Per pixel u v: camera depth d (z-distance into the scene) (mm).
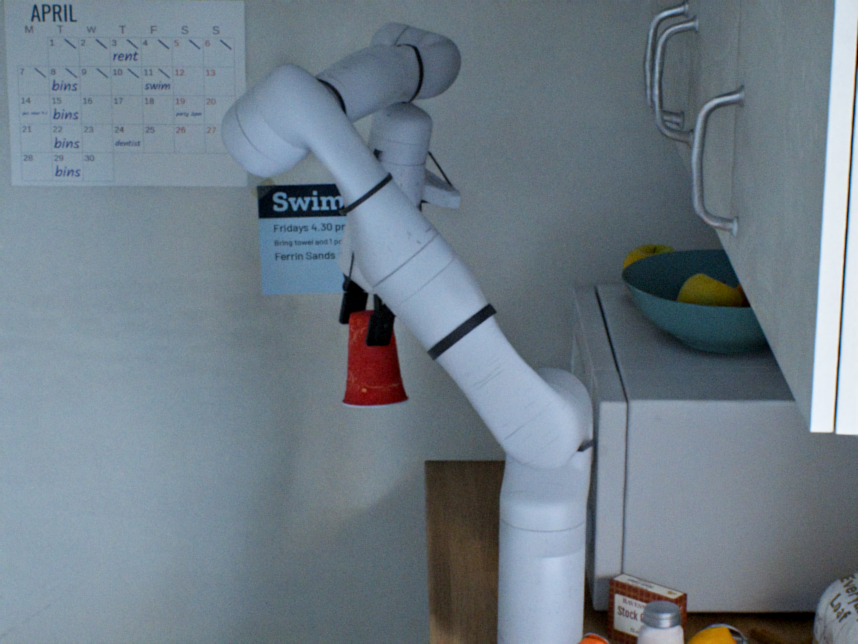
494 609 2865
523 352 3289
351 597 3393
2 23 3150
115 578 3381
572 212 3232
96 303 3263
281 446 3326
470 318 2580
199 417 3312
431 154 2913
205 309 3267
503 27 3157
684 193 3225
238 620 3402
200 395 3303
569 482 2664
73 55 3159
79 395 3301
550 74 3176
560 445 2592
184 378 3295
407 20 3154
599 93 3184
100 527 3359
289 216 3229
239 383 3298
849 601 2605
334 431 3320
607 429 2760
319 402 3307
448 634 2798
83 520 3356
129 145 3195
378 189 2573
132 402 3305
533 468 2615
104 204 3223
